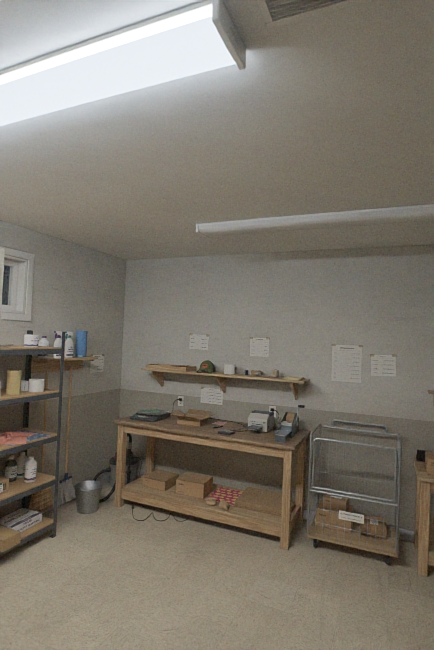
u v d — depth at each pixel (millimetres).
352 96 1495
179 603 2636
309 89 1465
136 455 4813
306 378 4034
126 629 2376
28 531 3229
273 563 3163
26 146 2007
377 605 2685
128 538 3464
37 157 2132
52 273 3913
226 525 3786
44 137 1907
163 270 4768
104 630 2359
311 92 1482
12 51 1316
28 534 3181
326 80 1409
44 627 2358
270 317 4213
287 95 1507
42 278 3802
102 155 2083
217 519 3657
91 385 4468
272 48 1263
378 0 1063
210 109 1623
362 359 3827
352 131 1745
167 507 3872
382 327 3767
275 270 4212
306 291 4071
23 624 2373
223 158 2066
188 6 1112
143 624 2425
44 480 3363
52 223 3435
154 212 3023
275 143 1884
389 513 3673
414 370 3642
